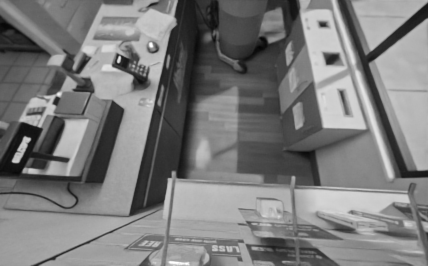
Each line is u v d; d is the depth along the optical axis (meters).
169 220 0.174
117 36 1.011
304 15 1.370
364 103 1.026
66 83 0.888
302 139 1.283
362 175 1.036
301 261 0.172
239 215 0.579
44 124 0.544
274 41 2.240
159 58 0.949
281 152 1.668
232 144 1.703
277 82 1.988
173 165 1.356
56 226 0.487
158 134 0.993
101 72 0.886
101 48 0.981
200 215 0.580
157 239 0.373
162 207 0.929
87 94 0.622
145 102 0.839
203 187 0.615
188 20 1.647
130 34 1.017
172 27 1.039
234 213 0.582
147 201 0.891
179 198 0.602
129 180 0.698
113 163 0.726
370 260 0.327
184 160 1.646
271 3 2.539
